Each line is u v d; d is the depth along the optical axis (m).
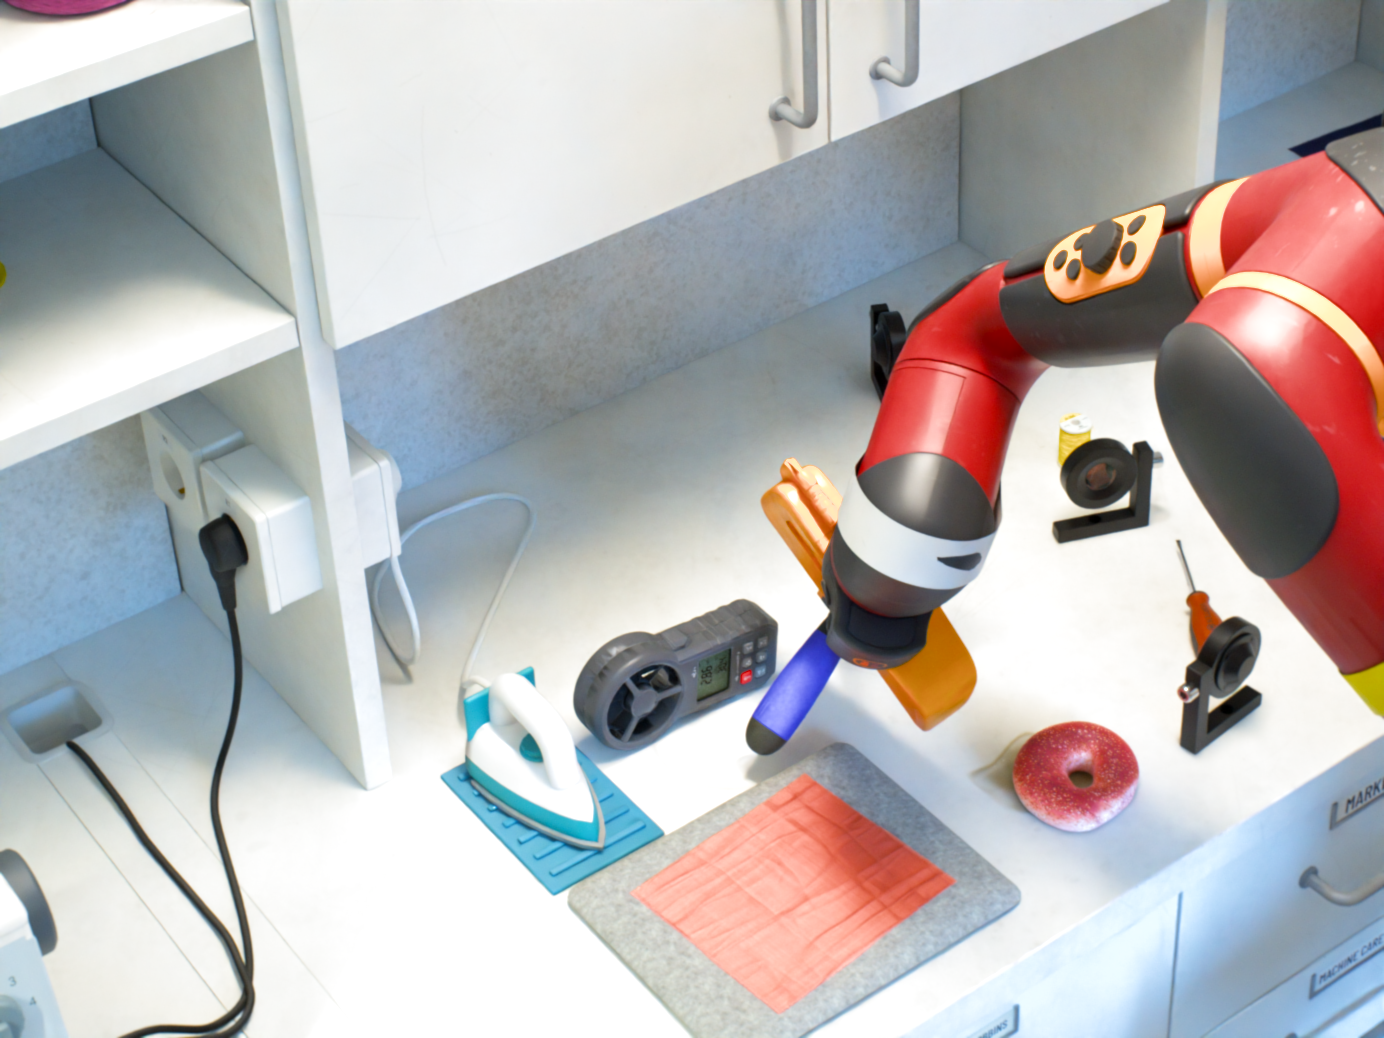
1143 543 2.133
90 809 1.944
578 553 2.161
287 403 1.788
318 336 1.731
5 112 1.527
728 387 2.342
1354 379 1.268
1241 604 2.065
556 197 1.774
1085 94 2.288
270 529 1.811
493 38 1.684
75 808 1.946
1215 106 2.182
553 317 2.254
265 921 1.843
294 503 1.815
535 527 2.192
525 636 2.079
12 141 1.874
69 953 1.828
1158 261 1.486
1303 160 1.416
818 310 2.435
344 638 1.864
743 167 1.865
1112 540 2.138
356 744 1.926
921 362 1.683
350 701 1.902
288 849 1.899
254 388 1.832
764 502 1.888
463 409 2.239
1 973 1.473
